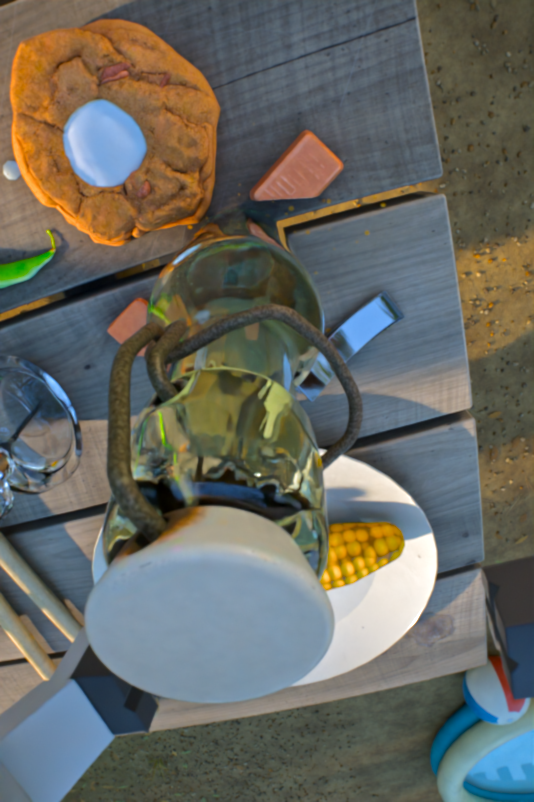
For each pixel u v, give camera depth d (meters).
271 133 0.233
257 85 0.223
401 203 0.253
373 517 0.333
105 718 0.091
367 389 0.299
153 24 0.210
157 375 0.077
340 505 0.333
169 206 0.230
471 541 0.359
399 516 0.325
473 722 1.645
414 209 0.252
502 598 0.074
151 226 0.235
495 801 1.929
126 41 0.203
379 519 0.333
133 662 0.055
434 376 0.296
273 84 0.223
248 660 0.056
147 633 0.053
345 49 0.216
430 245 0.260
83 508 0.352
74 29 0.194
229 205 0.249
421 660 0.426
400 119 0.231
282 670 0.057
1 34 0.209
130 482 0.053
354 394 0.100
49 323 0.275
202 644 0.054
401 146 0.237
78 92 0.204
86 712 0.089
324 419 0.308
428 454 0.322
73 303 0.272
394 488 0.308
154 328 0.087
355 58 0.218
